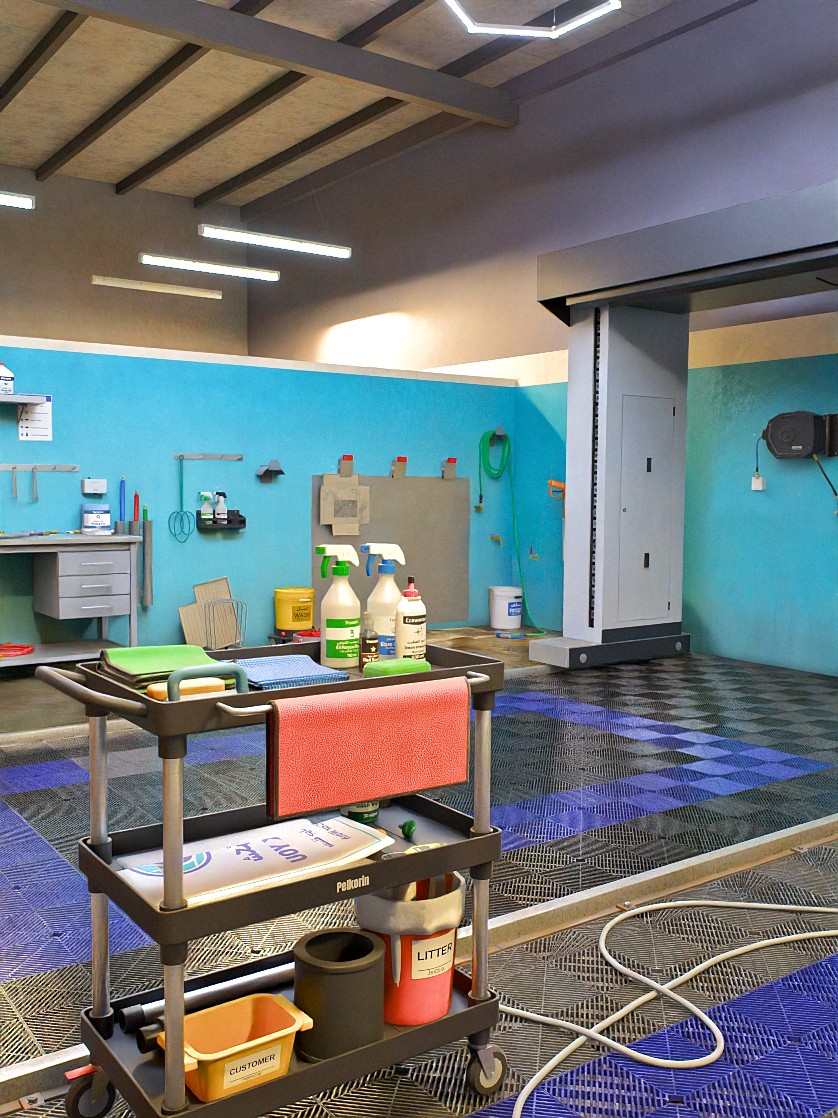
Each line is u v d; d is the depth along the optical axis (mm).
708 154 7564
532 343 9157
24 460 6928
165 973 1701
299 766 1694
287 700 1688
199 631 7552
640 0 7626
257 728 5264
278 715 1663
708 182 7572
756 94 7220
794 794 4221
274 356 13017
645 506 7109
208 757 4708
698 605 7771
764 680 6691
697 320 7693
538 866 3398
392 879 1916
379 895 2202
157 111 10008
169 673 1859
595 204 8489
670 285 6048
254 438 7897
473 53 8535
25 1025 2385
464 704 1886
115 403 7260
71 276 12242
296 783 1692
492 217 9540
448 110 8875
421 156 10391
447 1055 2271
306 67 7982
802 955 2774
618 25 8044
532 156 9079
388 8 7766
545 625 9139
